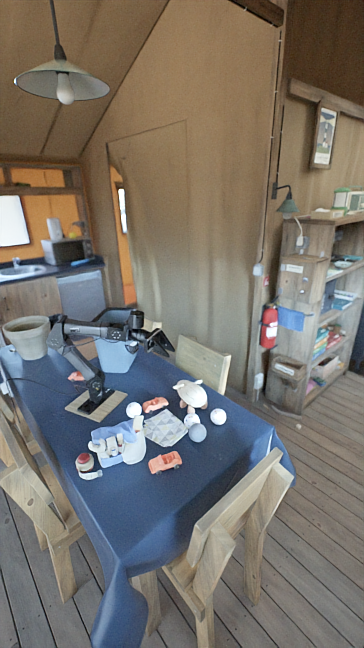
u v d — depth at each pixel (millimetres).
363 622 1226
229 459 1064
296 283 1872
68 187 3376
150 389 1465
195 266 2616
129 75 2550
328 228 1783
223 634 1202
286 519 1618
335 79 2017
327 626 1217
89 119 2996
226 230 2253
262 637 1191
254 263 2128
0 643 1194
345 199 1951
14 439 1050
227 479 1058
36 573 1413
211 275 2492
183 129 2269
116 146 3004
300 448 2062
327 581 1357
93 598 1320
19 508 1712
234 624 1229
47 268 3319
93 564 1442
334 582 1353
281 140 1763
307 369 2178
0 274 3091
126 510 904
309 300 1839
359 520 1604
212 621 1013
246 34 1706
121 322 1735
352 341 2710
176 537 925
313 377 2684
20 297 3009
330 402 2502
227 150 2039
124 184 3010
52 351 1852
